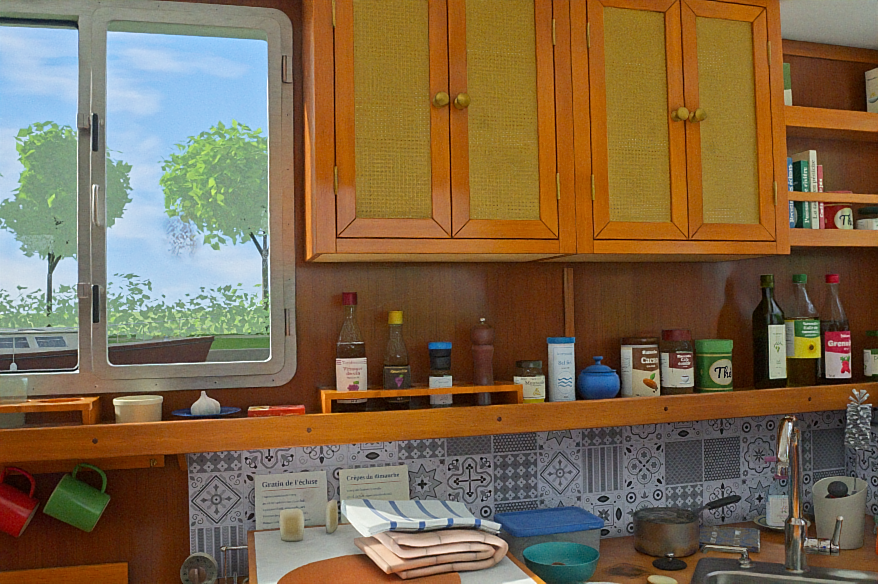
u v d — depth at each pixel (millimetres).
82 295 1460
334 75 1401
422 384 1624
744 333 1889
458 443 1689
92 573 1475
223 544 1553
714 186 1608
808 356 1808
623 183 1552
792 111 1798
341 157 1396
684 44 1591
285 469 1590
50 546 1467
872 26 1847
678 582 1473
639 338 1691
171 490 1530
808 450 1931
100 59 1492
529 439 1732
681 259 1762
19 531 1373
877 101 1940
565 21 1520
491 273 1719
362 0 1421
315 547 1399
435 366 1591
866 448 1695
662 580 1448
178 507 1532
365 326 1642
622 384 1725
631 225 1547
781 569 1516
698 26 1609
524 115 1499
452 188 1450
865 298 1991
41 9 1483
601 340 1786
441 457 1678
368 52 1421
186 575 1484
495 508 1707
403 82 1437
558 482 1748
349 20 1406
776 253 1638
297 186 1612
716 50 1619
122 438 1360
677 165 1578
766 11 1650
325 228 1385
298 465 1597
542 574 1439
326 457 1612
